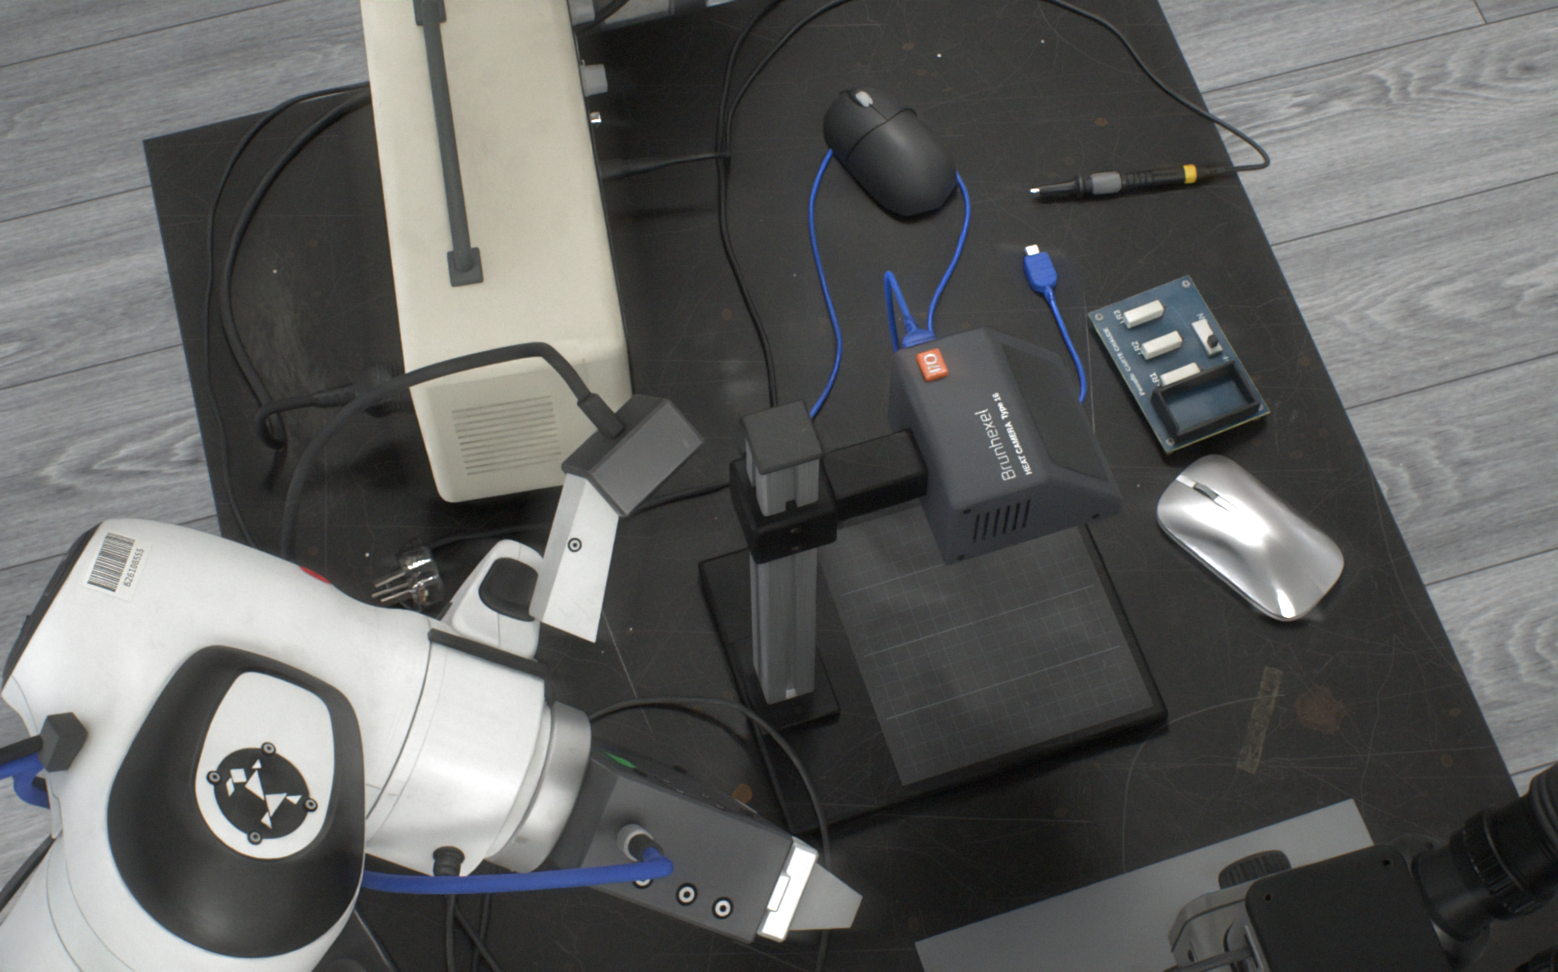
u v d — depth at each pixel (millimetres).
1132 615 1414
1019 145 1571
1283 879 878
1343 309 2377
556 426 1372
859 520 1430
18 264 2408
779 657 1313
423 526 1444
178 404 2332
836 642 1393
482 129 1379
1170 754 1374
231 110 2495
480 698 871
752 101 1588
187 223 1546
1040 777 1368
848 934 1326
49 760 790
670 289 1521
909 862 1345
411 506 1450
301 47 2533
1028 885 1338
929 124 1579
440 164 1368
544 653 1405
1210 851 1345
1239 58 2520
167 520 2274
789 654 1326
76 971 787
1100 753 1374
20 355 2359
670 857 874
